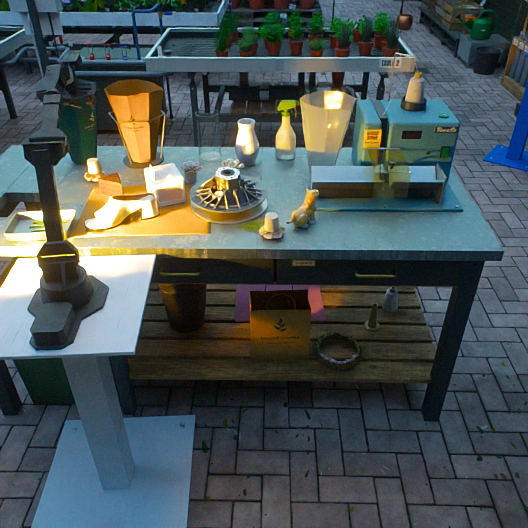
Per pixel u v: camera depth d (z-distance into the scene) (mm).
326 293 2547
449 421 2204
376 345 2257
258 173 2111
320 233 1741
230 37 4393
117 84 2098
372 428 2177
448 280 1775
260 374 2125
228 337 2302
